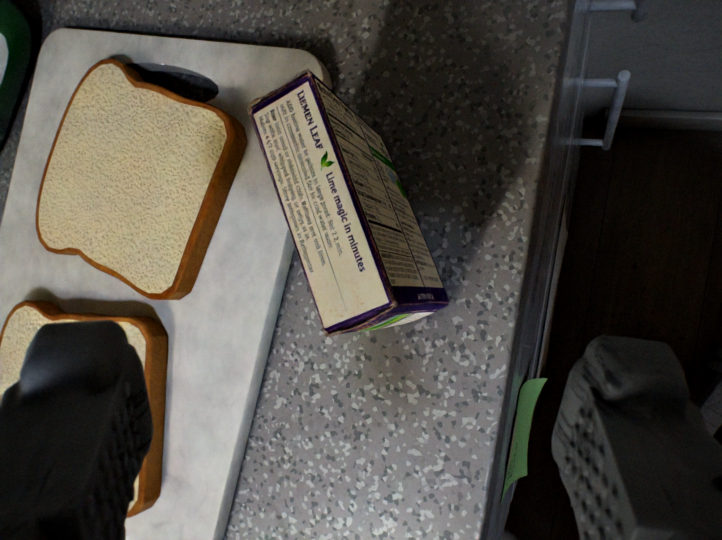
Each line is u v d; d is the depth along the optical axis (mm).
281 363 253
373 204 177
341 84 250
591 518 86
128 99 269
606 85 558
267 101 180
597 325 1025
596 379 95
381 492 230
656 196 999
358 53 247
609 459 82
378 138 230
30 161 314
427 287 196
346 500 236
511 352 215
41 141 311
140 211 261
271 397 254
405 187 235
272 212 247
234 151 248
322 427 243
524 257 214
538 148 214
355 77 247
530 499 1053
